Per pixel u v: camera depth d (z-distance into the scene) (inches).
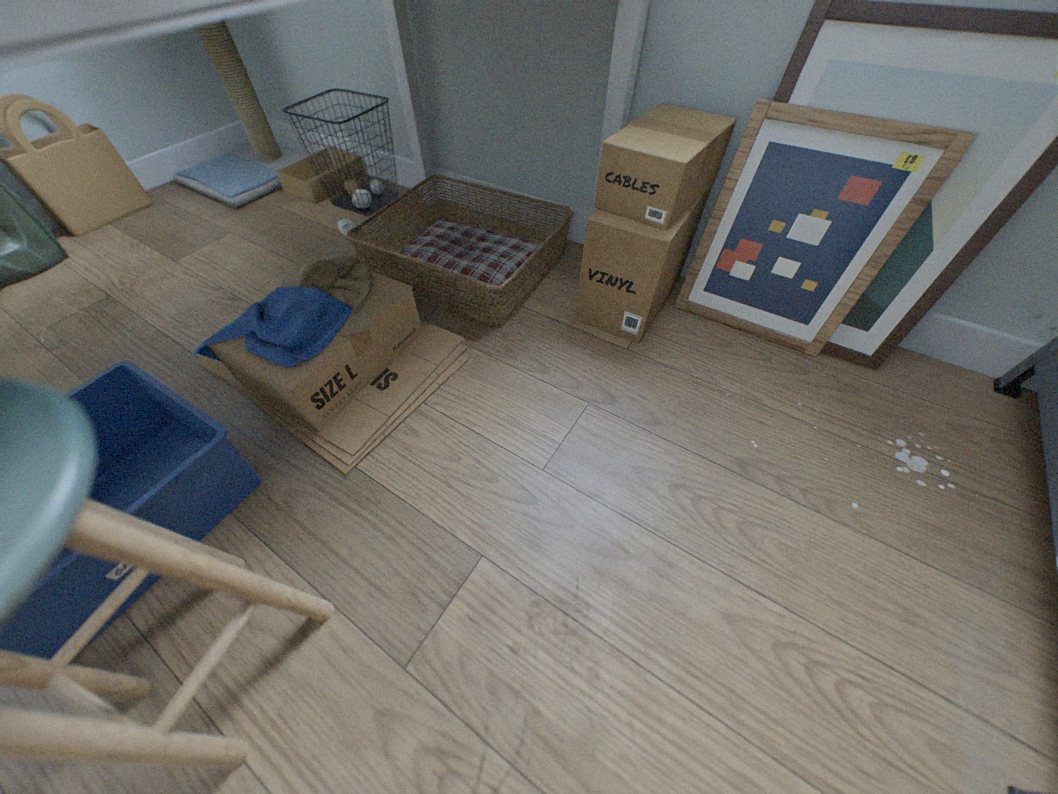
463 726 21.15
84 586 22.02
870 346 34.30
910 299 31.28
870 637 23.06
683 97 33.62
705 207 38.27
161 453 31.65
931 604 23.99
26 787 20.16
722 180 36.03
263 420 33.50
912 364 35.28
